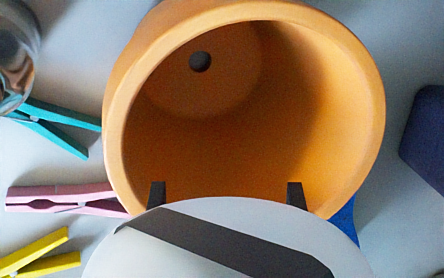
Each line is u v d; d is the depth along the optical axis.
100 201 0.320
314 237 0.132
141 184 0.221
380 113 0.221
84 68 0.292
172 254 0.123
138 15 0.287
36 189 0.308
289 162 0.259
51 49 0.284
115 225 0.333
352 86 0.225
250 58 0.301
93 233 0.332
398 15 0.318
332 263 0.126
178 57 0.292
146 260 0.124
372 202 0.368
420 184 0.370
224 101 0.307
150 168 0.240
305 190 0.244
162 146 0.267
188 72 0.296
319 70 0.246
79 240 0.332
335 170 0.238
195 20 0.190
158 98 0.298
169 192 0.240
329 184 0.237
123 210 0.320
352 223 0.336
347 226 0.335
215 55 0.296
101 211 0.314
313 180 0.245
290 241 0.127
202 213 0.135
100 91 0.298
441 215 0.384
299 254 0.102
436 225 0.387
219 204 0.138
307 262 0.099
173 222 0.129
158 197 0.166
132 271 0.123
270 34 0.274
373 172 0.358
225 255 0.108
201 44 0.292
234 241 0.113
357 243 0.342
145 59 0.192
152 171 0.240
